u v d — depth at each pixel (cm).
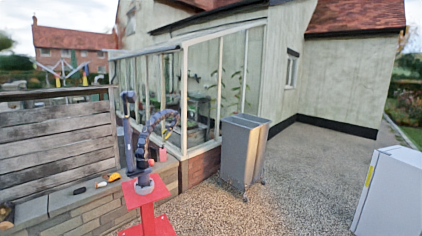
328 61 463.4
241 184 203.4
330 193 211.5
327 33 435.6
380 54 372.6
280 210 186.8
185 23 461.9
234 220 174.5
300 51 481.7
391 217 120.8
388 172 124.2
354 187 221.2
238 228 164.5
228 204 197.8
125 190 127.2
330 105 474.1
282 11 346.2
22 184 116.2
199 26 440.6
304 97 529.0
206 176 245.8
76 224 129.4
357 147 357.0
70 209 122.7
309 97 517.3
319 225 163.7
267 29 307.2
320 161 297.0
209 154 242.8
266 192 218.4
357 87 418.0
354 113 430.1
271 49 331.8
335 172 260.4
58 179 134.2
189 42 183.6
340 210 181.8
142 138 124.6
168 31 550.6
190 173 220.0
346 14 444.4
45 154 125.1
